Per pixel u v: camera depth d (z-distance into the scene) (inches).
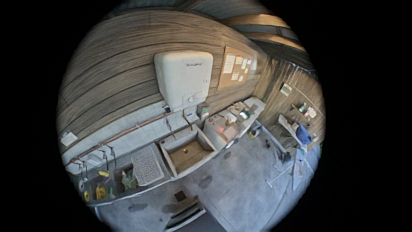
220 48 27.79
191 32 18.47
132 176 33.56
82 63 6.80
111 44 9.77
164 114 34.30
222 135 49.99
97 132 20.22
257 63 52.07
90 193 14.66
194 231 16.10
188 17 14.76
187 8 10.98
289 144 59.67
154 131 39.94
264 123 91.80
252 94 94.75
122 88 19.57
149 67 20.71
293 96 45.34
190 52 14.78
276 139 78.28
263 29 18.40
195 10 16.73
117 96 19.92
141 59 17.72
